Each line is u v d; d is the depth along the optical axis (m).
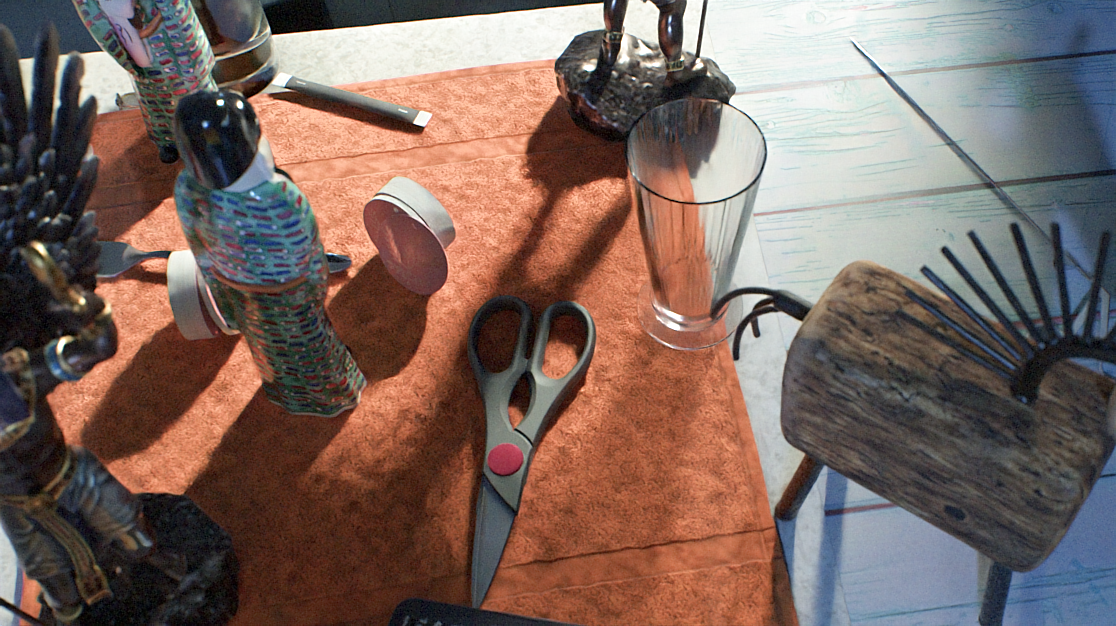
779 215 0.772
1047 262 0.755
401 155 0.789
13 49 0.439
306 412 0.689
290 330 0.624
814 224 0.768
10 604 0.520
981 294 0.493
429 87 0.819
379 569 0.645
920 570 0.652
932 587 0.647
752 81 0.830
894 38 0.851
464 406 0.695
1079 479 0.510
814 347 0.540
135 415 0.691
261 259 0.573
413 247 0.714
